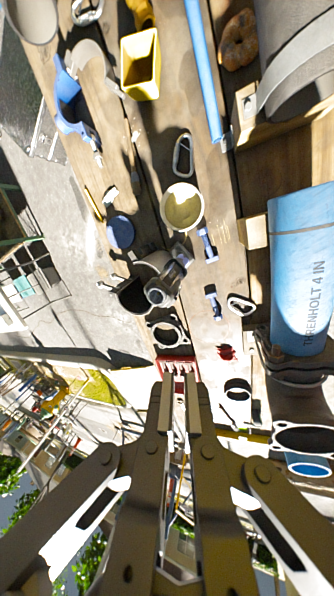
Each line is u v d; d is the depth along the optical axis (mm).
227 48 263
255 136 298
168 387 84
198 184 432
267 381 440
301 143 314
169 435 65
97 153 433
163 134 395
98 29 319
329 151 303
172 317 707
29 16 280
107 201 534
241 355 682
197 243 520
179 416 1153
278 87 191
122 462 57
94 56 335
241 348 664
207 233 493
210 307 621
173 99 349
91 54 330
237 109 257
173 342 755
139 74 333
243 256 489
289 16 148
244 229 353
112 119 411
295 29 150
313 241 229
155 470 50
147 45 275
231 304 584
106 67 318
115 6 286
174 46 297
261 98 223
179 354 810
